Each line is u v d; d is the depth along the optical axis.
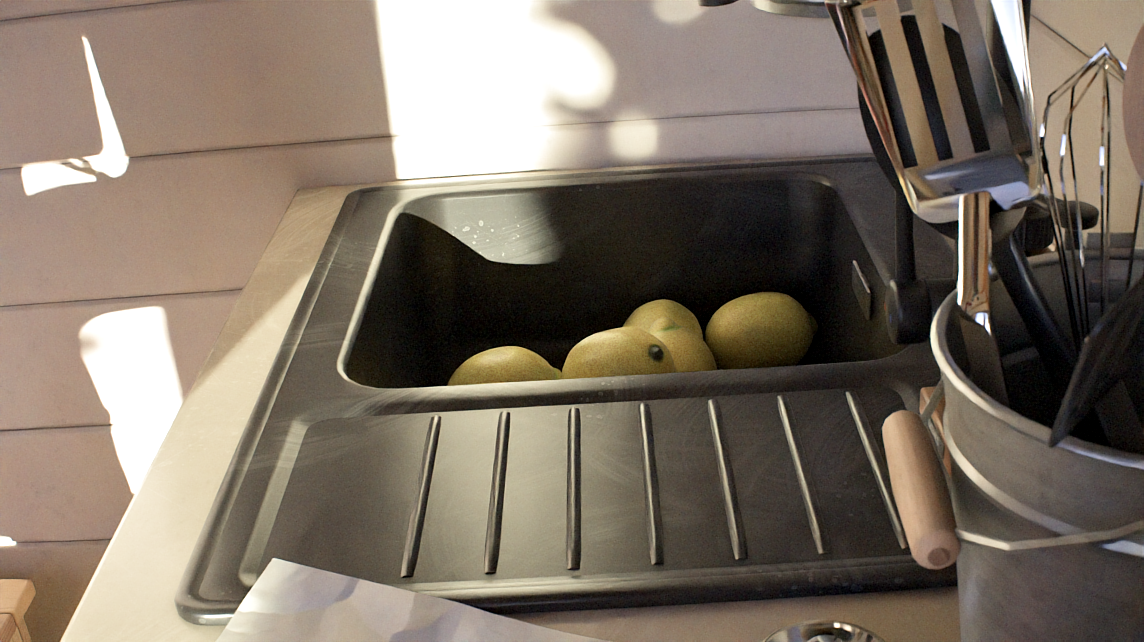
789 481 0.723
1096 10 0.768
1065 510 0.415
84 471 1.361
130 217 1.234
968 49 0.482
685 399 0.812
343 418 0.819
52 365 1.306
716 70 1.175
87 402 1.326
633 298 1.195
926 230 1.013
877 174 1.132
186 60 1.167
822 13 0.952
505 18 1.153
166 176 1.217
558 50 1.166
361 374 0.926
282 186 1.222
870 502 0.700
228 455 0.791
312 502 0.735
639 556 0.671
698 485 0.726
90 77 1.173
